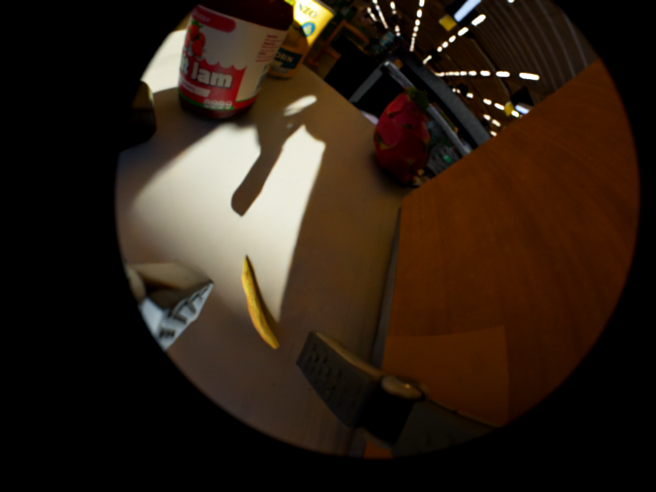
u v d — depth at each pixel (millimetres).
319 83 239
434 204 97
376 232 154
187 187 58
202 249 54
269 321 60
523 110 2207
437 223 85
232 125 95
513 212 53
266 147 112
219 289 52
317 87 225
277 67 149
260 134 113
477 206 71
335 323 83
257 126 113
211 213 65
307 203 117
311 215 114
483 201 69
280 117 138
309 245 101
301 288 83
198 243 53
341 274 106
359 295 106
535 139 60
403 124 170
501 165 72
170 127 55
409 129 170
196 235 54
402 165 199
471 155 97
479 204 70
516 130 74
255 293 61
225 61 54
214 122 84
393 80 1432
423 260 76
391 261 113
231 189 79
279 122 134
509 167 66
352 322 91
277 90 153
